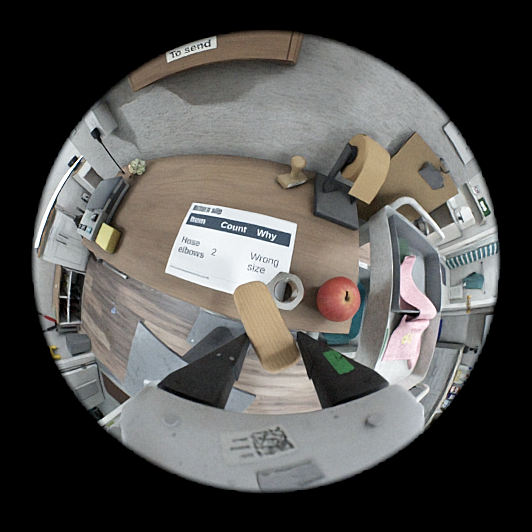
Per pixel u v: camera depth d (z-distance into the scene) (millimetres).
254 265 221
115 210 218
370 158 118
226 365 68
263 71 69
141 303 904
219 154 278
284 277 194
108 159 197
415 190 172
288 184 247
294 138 208
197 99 117
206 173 258
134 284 931
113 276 904
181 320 928
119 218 214
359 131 139
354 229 245
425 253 282
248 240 229
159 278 200
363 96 67
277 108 145
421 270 282
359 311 535
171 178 250
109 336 727
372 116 96
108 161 206
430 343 183
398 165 150
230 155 278
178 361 225
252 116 169
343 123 139
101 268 889
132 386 166
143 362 204
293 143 222
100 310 773
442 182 95
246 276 215
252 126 194
